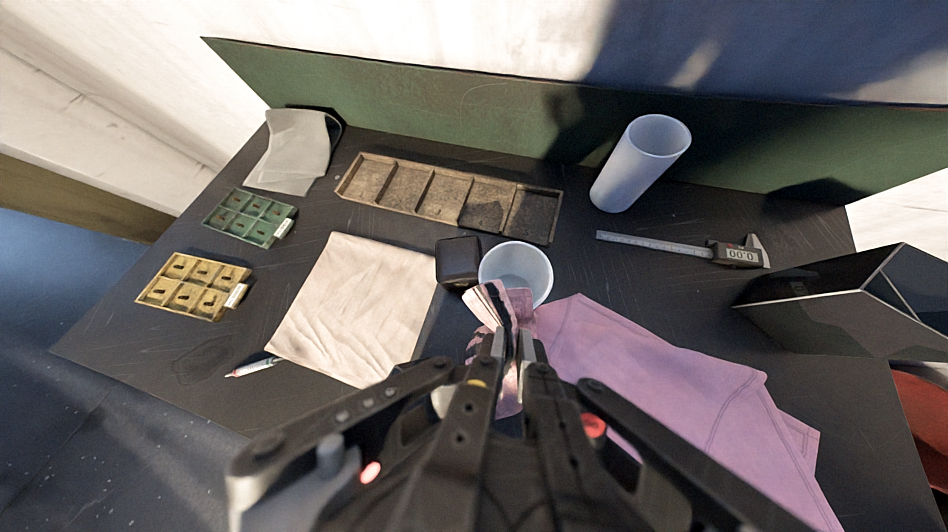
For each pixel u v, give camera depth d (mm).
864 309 194
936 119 226
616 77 275
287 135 434
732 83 252
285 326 313
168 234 395
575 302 282
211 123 670
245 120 601
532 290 302
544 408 58
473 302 170
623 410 66
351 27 314
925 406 682
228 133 694
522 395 91
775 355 263
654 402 252
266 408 284
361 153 403
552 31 254
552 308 283
